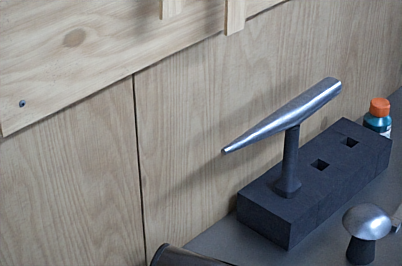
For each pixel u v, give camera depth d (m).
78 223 0.889
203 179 1.062
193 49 0.918
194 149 1.012
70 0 0.706
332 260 1.062
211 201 1.105
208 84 0.973
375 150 1.196
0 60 0.672
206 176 1.065
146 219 0.995
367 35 1.274
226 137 1.062
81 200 0.875
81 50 0.746
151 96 0.894
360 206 1.026
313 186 1.117
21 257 0.835
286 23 1.056
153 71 0.877
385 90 1.437
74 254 0.908
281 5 1.027
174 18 0.835
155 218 1.010
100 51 0.767
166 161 0.974
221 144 1.059
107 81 0.795
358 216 1.009
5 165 0.758
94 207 0.899
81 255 0.919
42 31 0.696
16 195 0.788
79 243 0.906
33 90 0.719
